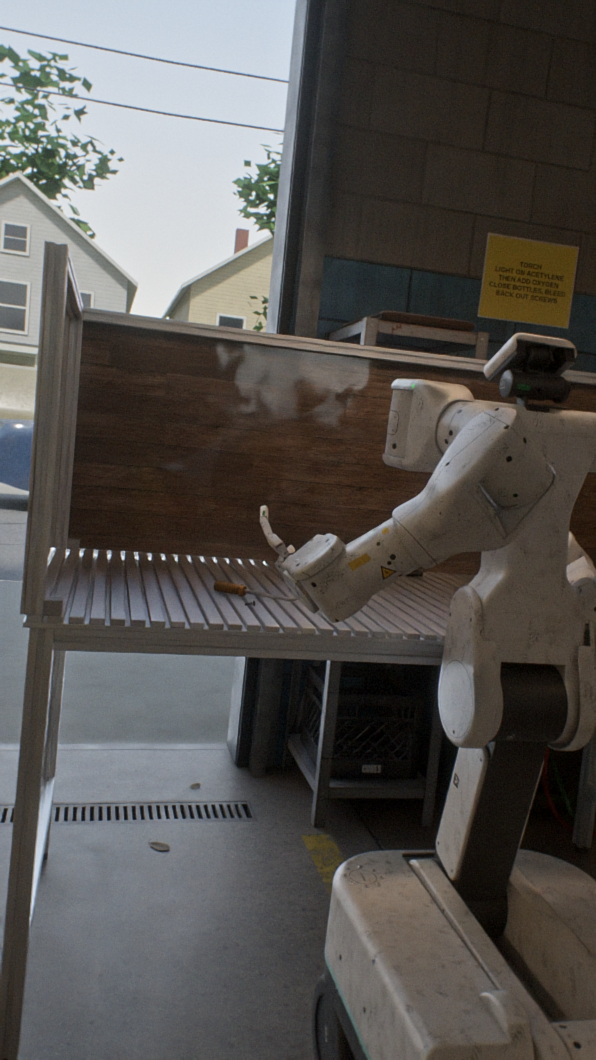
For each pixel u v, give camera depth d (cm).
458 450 109.6
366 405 231.6
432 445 123.9
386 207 284.9
